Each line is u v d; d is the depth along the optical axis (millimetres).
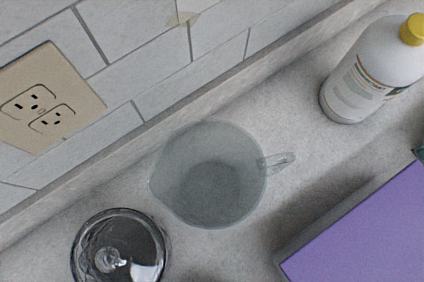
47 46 207
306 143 527
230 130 529
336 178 514
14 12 177
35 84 229
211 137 526
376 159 522
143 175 510
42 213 446
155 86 356
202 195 505
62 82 246
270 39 439
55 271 475
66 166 392
